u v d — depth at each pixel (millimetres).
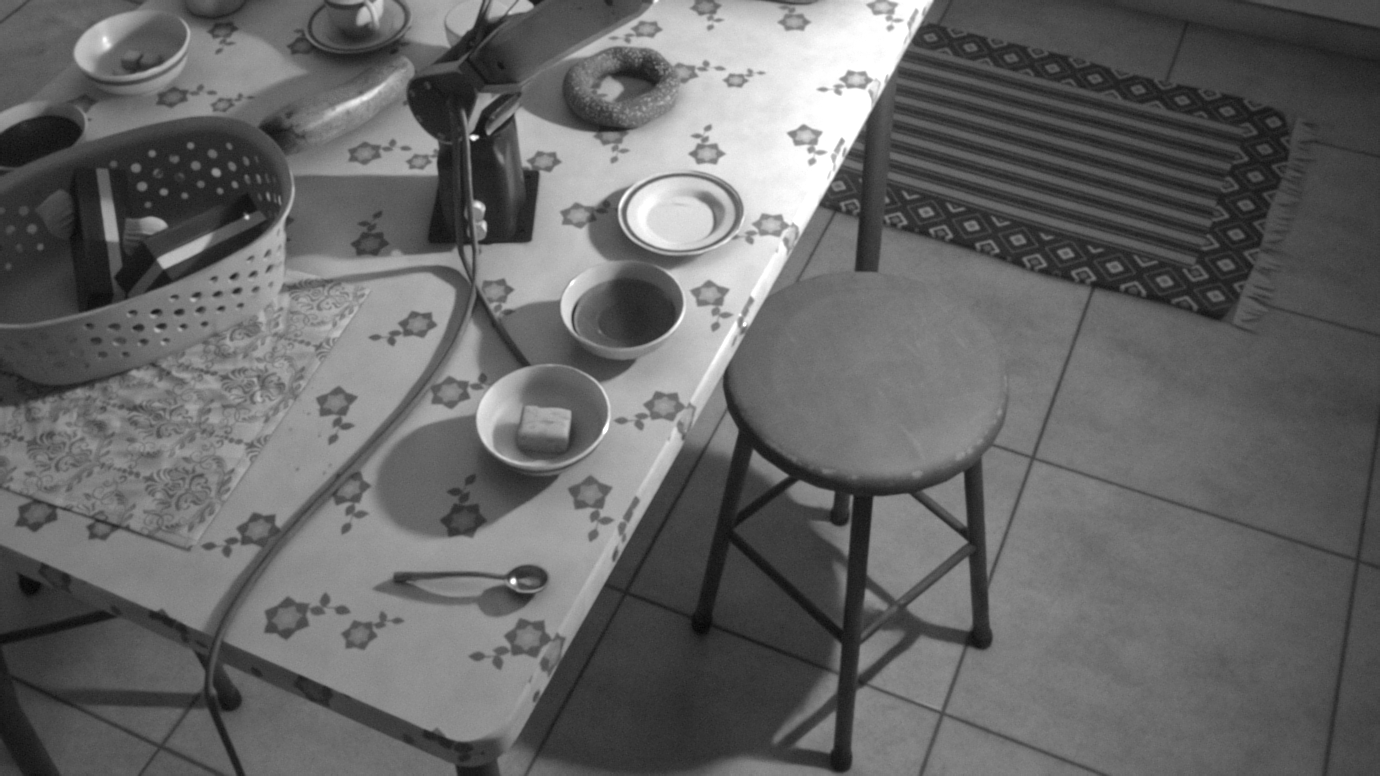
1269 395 2121
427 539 1050
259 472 1099
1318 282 2276
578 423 1108
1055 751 1750
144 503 1081
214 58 1473
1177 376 2153
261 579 1032
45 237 1238
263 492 1086
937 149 2518
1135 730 1765
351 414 1136
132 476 1100
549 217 1286
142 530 1065
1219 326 2219
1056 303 2266
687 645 1870
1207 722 1768
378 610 1010
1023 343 2210
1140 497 2004
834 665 1842
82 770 1782
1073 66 2666
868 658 1847
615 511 1061
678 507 2022
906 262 2342
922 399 1505
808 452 1469
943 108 2595
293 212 1304
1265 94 2605
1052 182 2447
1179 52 2700
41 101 1381
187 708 1837
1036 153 2500
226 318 1178
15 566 1067
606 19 1048
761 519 2003
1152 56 2695
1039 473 2039
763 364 1550
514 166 1258
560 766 1761
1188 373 2156
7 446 1126
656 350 1170
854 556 1548
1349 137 2514
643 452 1098
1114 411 2112
